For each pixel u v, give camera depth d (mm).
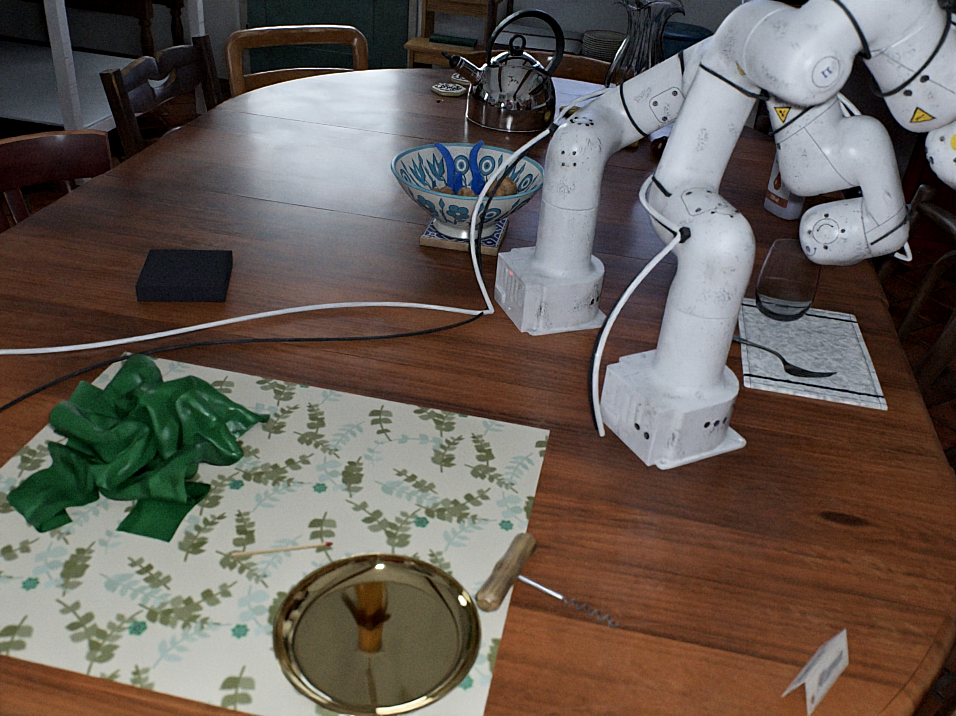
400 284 1369
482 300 1346
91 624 783
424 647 788
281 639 773
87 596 809
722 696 771
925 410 1190
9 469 944
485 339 1249
